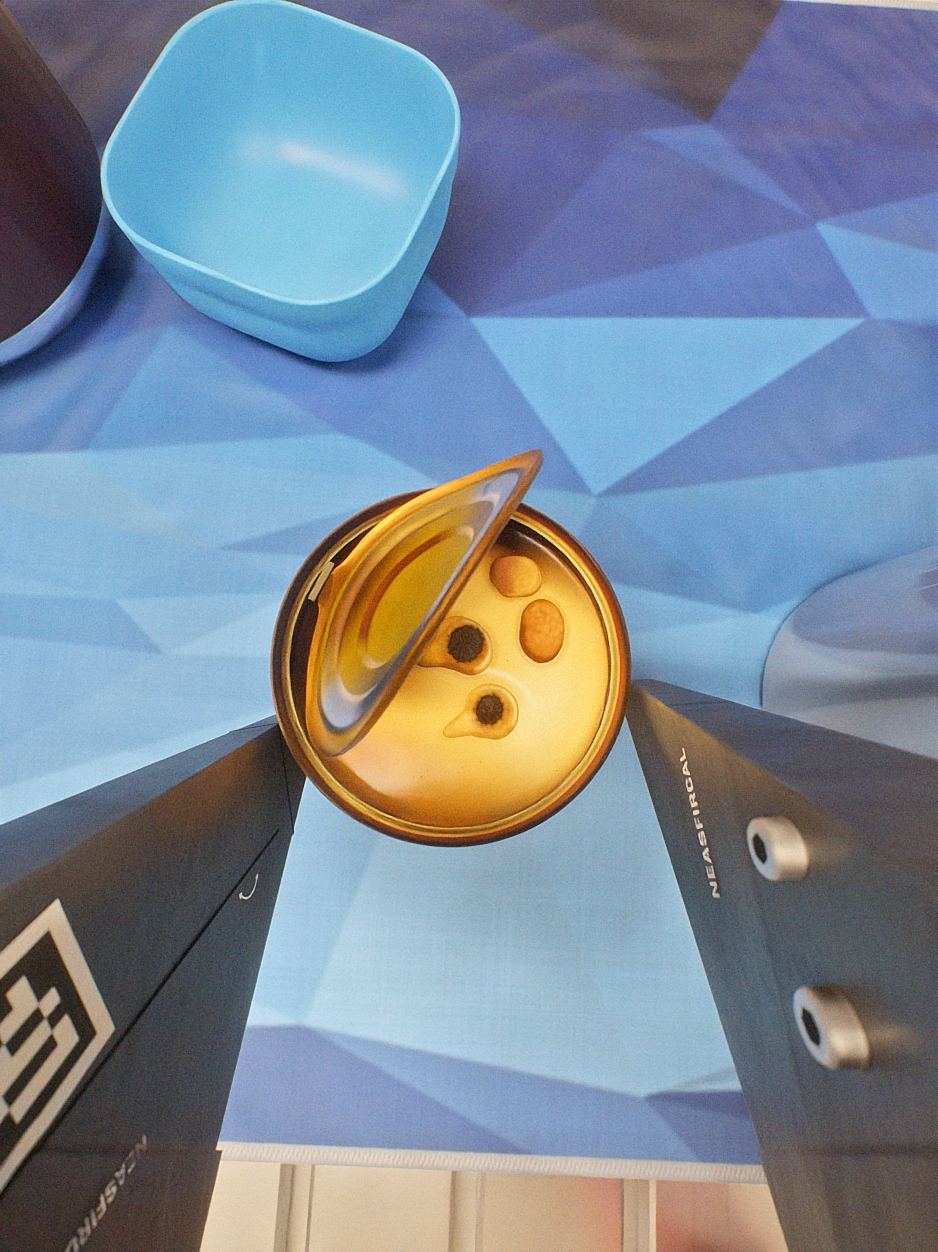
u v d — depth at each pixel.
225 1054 0.078
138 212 0.167
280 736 0.107
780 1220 0.063
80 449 0.189
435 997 0.166
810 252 0.206
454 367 0.196
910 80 0.219
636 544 0.188
